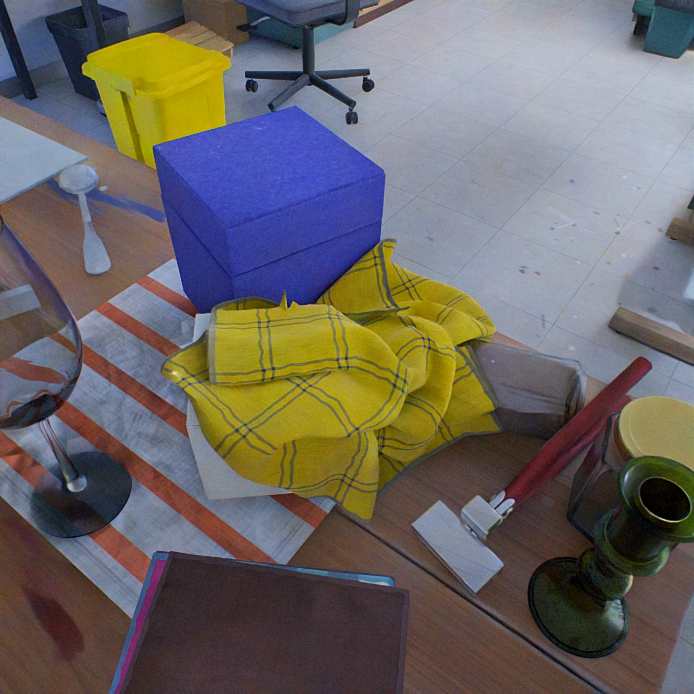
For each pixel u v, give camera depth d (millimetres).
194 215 449
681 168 2331
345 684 350
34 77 2678
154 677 348
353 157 467
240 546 409
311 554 407
